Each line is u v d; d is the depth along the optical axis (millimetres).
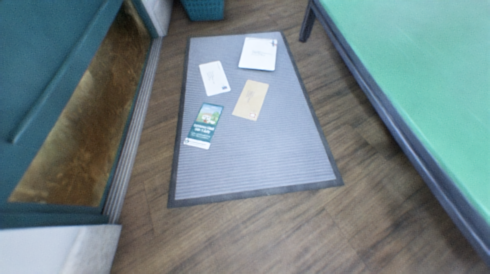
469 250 462
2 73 340
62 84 427
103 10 595
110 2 636
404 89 436
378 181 548
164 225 483
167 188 535
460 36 545
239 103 706
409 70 472
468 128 376
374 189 535
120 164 577
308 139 620
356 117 678
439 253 457
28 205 343
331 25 641
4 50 348
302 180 542
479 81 447
